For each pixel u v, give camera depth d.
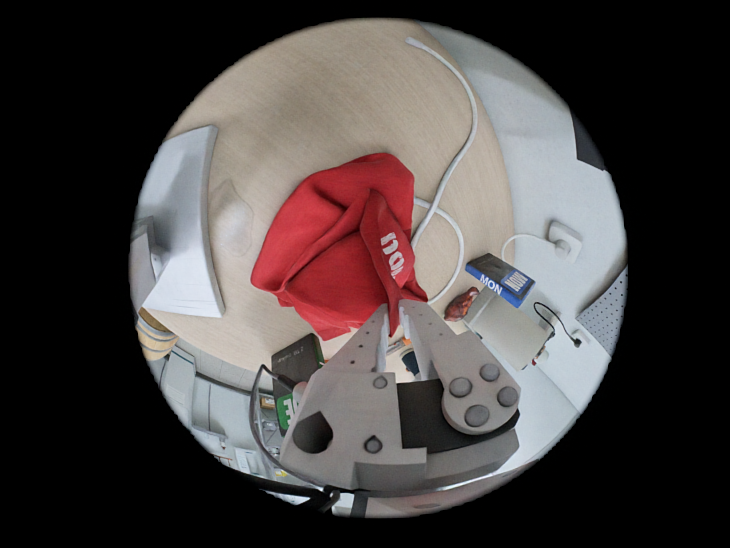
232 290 0.116
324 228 0.116
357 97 0.084
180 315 0.084
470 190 0.184
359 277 0.108
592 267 0.111
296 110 0.073
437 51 0.056
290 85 0.056
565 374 0.353
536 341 0.201
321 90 0.070
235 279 0.114
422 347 0.060
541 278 0.316
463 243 0.216
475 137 0.144
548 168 0.116
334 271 0.108
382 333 0.080
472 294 0.271
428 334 0.066
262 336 0.154
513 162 0.173
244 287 0.121
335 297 0.105
